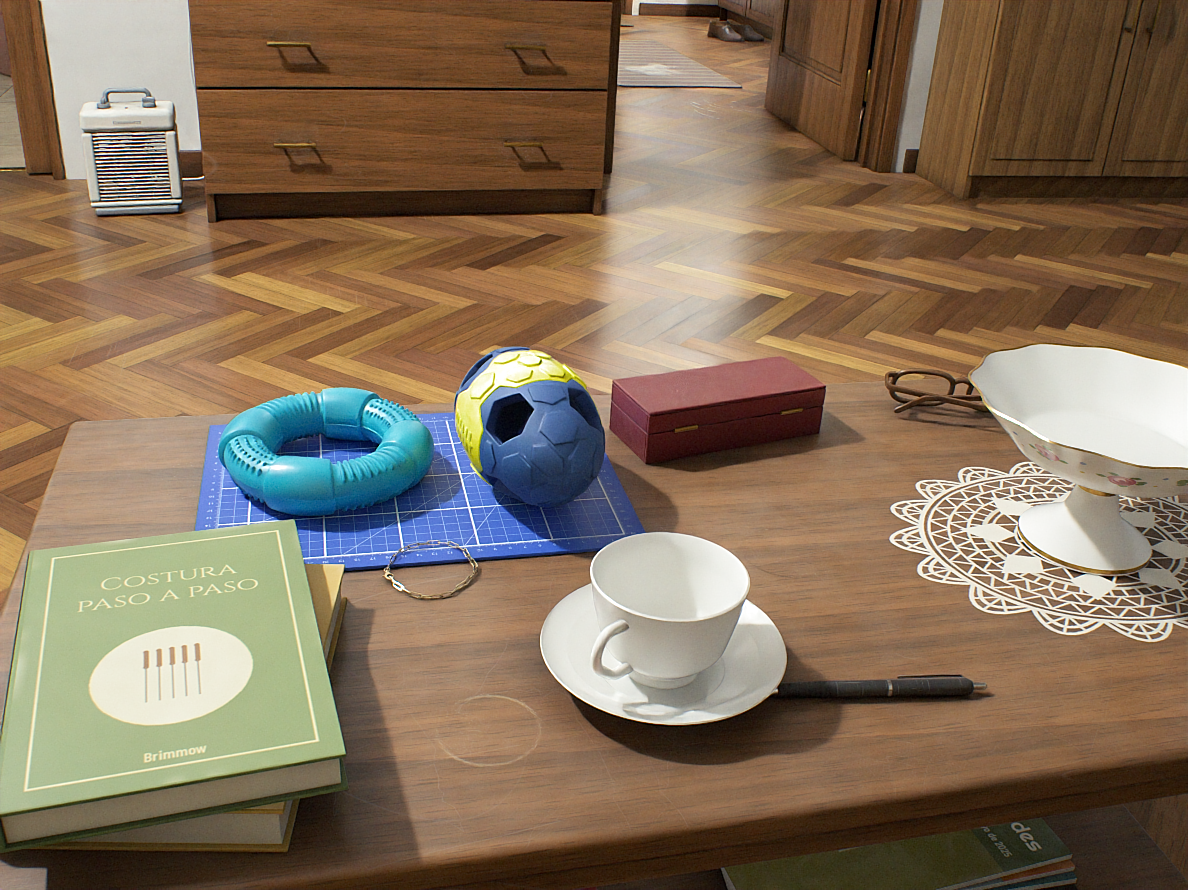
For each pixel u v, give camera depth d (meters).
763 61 5.551
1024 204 3.364
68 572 0.639
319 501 0.773
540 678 0.656
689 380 0.931
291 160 2.750
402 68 2.711
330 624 0.649
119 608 0.612
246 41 2.606
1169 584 0.775
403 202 2.917
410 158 2.812
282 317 2.261
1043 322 2.466
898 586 0.759
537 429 0.755
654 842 0.559
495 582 0.739
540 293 2.458
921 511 0.847
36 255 2.520
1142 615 0.742
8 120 3.683
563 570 0.756
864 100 3.627
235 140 2.699
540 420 0.758
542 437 0.753
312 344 2.148
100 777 0.501
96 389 1.930
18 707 0.538
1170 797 1.189
